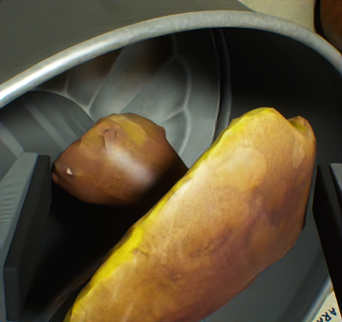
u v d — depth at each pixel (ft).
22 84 0.537
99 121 0.447
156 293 0.377
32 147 0.783
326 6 1.103
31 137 0.793
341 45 1.130
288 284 1.004
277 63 0.885
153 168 0.448
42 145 0.786
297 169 0.404
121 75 0.934
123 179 0.444
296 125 0.417
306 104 0.892
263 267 0.426
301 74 0.850
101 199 0.454
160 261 0.369
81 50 0.552
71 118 0.841
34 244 0.408
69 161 0.448
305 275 0.989
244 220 0.378
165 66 0.956
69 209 0.731
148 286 0.374
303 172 0.414
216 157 0.368
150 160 0.448
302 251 0.989
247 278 0.413
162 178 0.448
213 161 0.367
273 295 1.017
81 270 0.691
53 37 0.585
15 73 0.557
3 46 0.583
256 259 0.409
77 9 0.612
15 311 0.373
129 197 0.448
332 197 0.426
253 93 0.983
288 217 0.422
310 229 0.976
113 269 0.368
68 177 0.451
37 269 0.705
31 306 0.697
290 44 0.790
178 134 1.039
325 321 1.454
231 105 1.033
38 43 0.581
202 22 0.602
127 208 0.455
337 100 0.824
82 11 0.610
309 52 0.753
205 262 0.379
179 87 0.992
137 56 0.932
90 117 0.909
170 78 0.978
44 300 0.691
